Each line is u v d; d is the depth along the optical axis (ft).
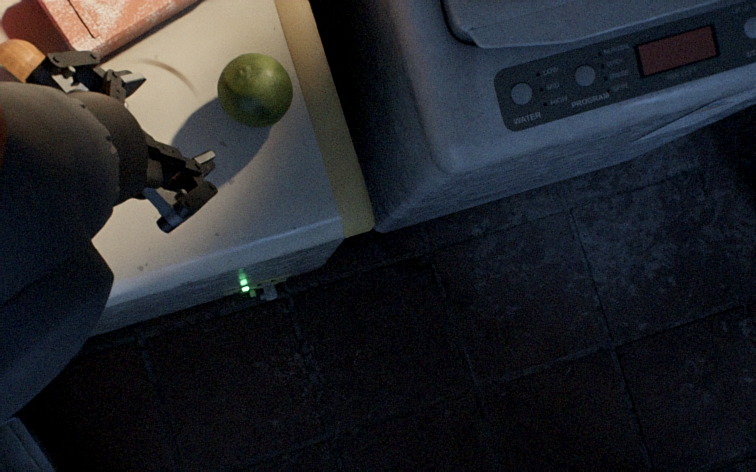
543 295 6.112
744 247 6.269
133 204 2.991
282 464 5.864
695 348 6.179
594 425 6.074
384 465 5.923
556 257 6.141
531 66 3.102
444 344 6.023
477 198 5.035
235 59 2.870
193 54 3.046
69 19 2.911
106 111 1.787
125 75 2.174
